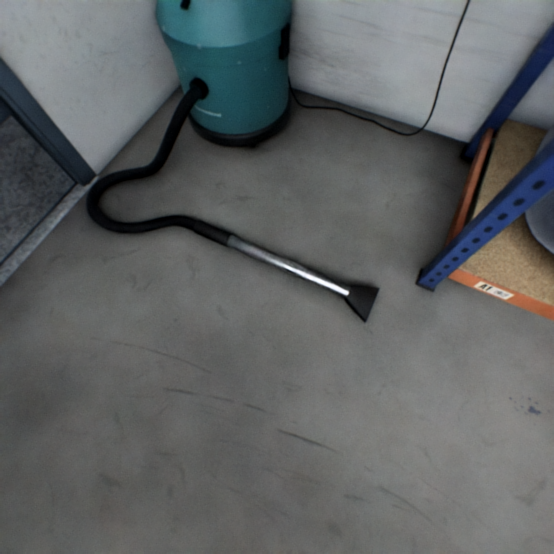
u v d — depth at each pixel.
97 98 0.892
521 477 0.648
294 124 1.063
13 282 0.856
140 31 0.927
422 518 0.624
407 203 0.923
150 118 1.094
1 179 0.778
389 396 0.716
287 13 0.732
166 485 0.658
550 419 0.688
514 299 0.694
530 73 0.736
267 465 0.668
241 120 0.885
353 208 0.921
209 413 0.712
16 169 0.799
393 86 0.968
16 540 0.628
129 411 0.717
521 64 0.782
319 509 0.635
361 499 0.640
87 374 0.753
